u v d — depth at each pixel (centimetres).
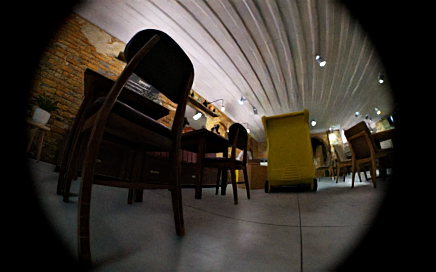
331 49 149.8
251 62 244.0
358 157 96.7
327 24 110.9
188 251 27.2
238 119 519.3
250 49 211.3
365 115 302.8
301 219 47.2
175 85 53.8
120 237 25.2
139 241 26.7
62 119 96.5
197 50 224.9
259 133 665.7
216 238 37.4
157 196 100.9
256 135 691.6
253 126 582.9
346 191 82.6
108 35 146.8
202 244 32.4
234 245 32.0
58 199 27.5
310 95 306.7
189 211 71.4
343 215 35.6
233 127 126.8
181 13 145.2
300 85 279.1
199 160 128.4
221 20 158.9
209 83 328.9
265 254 24.7
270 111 433.6
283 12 123.2
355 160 98.9
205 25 170.2
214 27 173.4
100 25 128.8
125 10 122.1
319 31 129.9
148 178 143.2
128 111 34.8
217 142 157.7
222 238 37.5
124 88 66.8
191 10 142.2
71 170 33.7
